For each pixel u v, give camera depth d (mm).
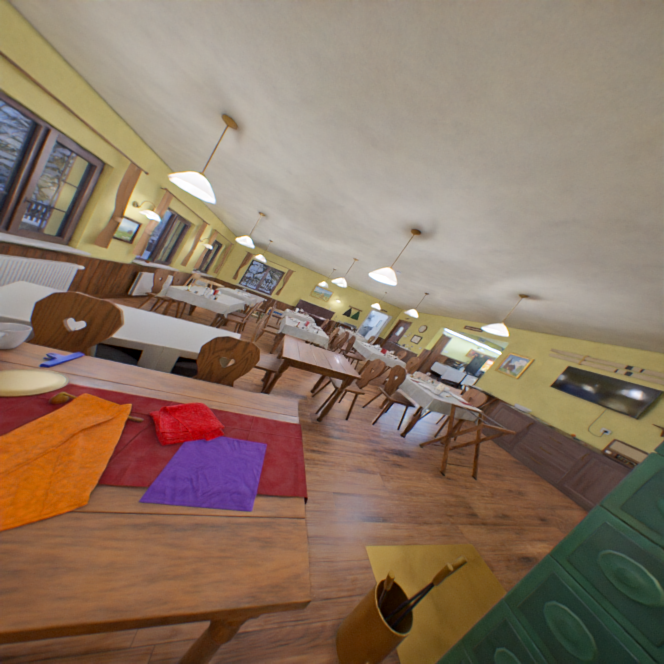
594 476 2541
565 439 2900
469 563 1288
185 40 1110
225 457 649
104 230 2604
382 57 868
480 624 669
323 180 1895
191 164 2637
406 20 741
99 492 456
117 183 2502
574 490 2612
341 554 1079
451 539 1409
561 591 581
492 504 1934
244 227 5095
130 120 2139
